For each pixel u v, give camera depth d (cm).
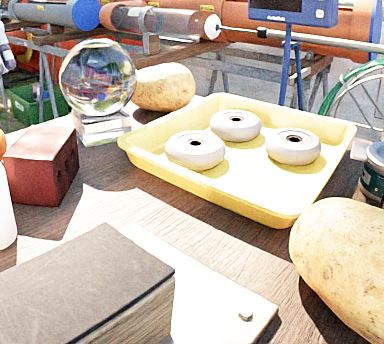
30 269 15.8
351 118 145.9
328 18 72.9
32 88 273.5
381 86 132.7
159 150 41.0
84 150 42.5
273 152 35.5
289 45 86.2
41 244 26.3
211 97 49.7
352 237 15.5
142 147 40.2
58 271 15.7
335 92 89.7
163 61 146.4
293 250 19.2
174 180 33.2
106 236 18.3
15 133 47.8
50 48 196.3
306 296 18.3
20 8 224.7
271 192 30.5
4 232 25.2
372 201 26.3
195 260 22.7
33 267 15.9
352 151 29.0
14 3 232.9
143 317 14.2
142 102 51.9
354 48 82.1
